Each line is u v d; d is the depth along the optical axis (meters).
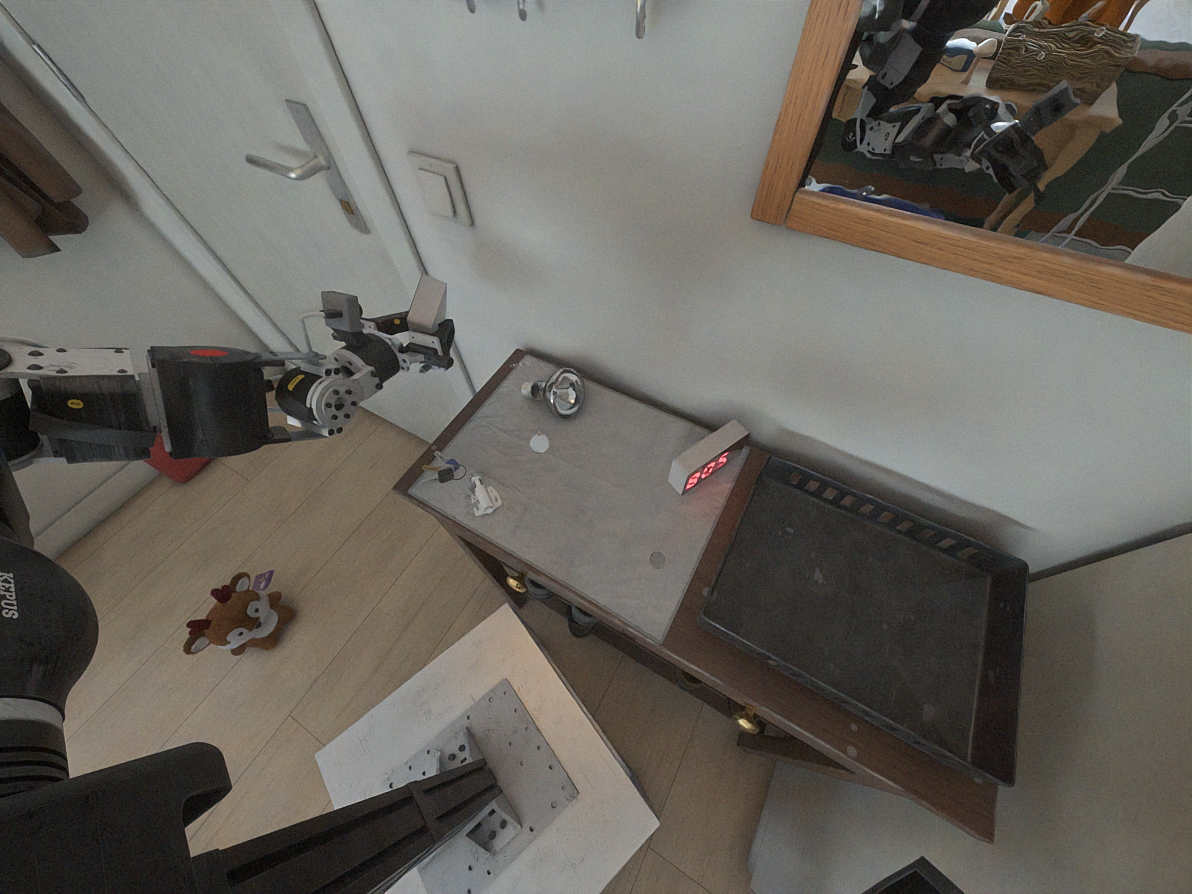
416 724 0.764
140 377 0.352
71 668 0.204
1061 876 0.394
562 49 0.392
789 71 0.326
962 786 0.439
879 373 0.477
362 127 0.578
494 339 0.833
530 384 0.695
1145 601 0.433
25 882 0.138
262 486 1.572
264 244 1.034
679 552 0.574
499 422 0.695
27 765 0.169
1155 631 0.412
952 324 0.402
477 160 0.533
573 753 0.734
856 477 0.619
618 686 1.200
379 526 1.475
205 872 0.218
